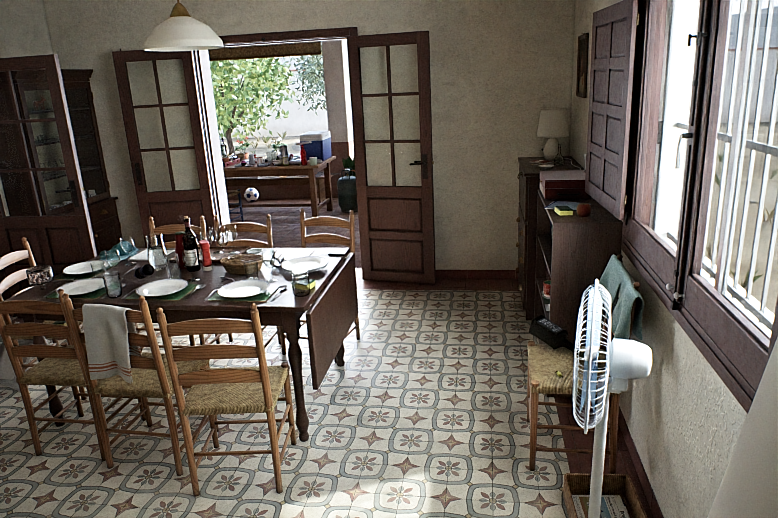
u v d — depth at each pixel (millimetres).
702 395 1818
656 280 2238
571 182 3371
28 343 3557
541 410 3092
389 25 4614
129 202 5433
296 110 19213
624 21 2516
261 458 2807
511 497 2466
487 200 4918
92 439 3017
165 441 2975
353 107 4773
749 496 433
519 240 4635
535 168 4083
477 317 4317
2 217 4439
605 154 2865
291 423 2858
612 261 2665
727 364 1573
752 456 439
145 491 2606
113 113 5191
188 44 2673
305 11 4678
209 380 2383
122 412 3262
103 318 2466
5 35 4584
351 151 8856
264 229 3829
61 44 5070
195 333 2297
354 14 4629
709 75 1704
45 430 3117
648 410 2422
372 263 5165
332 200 8076
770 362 452
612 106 2725
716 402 1706
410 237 4954
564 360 2710
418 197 4824
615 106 2678
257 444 2918
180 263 3251
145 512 2475
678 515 2030
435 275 5023
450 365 3624
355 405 3230
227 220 5553
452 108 4734
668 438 2153
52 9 4987
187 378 2387
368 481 2611
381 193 4920
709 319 1704
